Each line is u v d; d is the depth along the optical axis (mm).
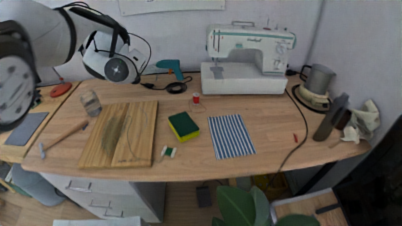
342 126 535
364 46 458
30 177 731
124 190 546
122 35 441
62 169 418
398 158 260
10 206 819
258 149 480
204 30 758
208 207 1008
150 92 732
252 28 570
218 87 669
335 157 434
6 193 895
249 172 428
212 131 540
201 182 1153
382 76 395
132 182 536
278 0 656
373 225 297
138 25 720
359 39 476
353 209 401
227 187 284
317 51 764
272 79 644
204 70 701
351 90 563
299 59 866
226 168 436
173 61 742
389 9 296
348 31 526
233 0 665
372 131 441
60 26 208
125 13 667
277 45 577
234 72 685
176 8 674
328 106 635
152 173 426
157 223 924
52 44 201
